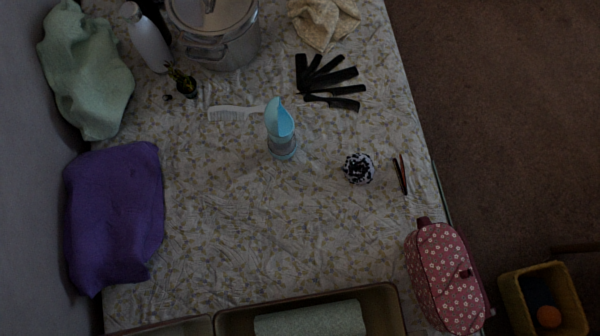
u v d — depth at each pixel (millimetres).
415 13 1886
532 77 1806
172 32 1220
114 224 1012
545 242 1618
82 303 1010
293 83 1178
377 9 1245
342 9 1216
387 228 1071
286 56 1200
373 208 1086
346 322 930
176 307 1019
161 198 1075
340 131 1142
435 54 1832
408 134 1141
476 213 1647
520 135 1735
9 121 859
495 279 1581
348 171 1083
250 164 1115
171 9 1000
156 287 1030
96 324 1058
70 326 938
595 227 1635
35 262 856
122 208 1028
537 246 1614
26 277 817
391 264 1047
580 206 1657
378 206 1089
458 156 1709
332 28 1178
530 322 1383
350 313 939
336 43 1210
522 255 1605
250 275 1039
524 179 1685
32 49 1002
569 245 1497
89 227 967
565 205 1658
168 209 1080
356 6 1245
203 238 1061
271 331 926
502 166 1699
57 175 1010
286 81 1179
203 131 1138
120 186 1039
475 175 1688
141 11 961
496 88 1791
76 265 930
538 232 1629
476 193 1668
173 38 1214
